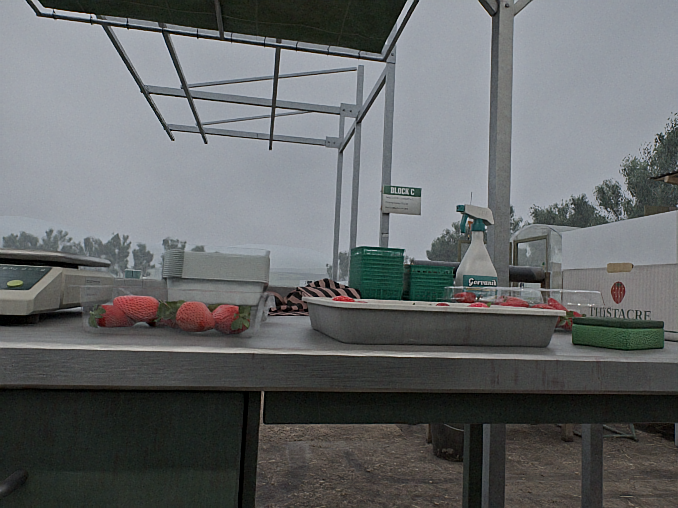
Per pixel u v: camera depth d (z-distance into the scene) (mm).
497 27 1310
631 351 503
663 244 3184
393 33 3647
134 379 368
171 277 818
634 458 2783
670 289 756
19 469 376
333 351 400
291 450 2651
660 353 496
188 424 400
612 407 492
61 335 411
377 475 2348
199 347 382
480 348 463
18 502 374
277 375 388
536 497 2176
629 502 2164
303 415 436
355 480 2271
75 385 361
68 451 383
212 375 379
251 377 384
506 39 1303
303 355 393
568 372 434
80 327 484
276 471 2339
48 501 378
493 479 1209
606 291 895
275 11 2042
